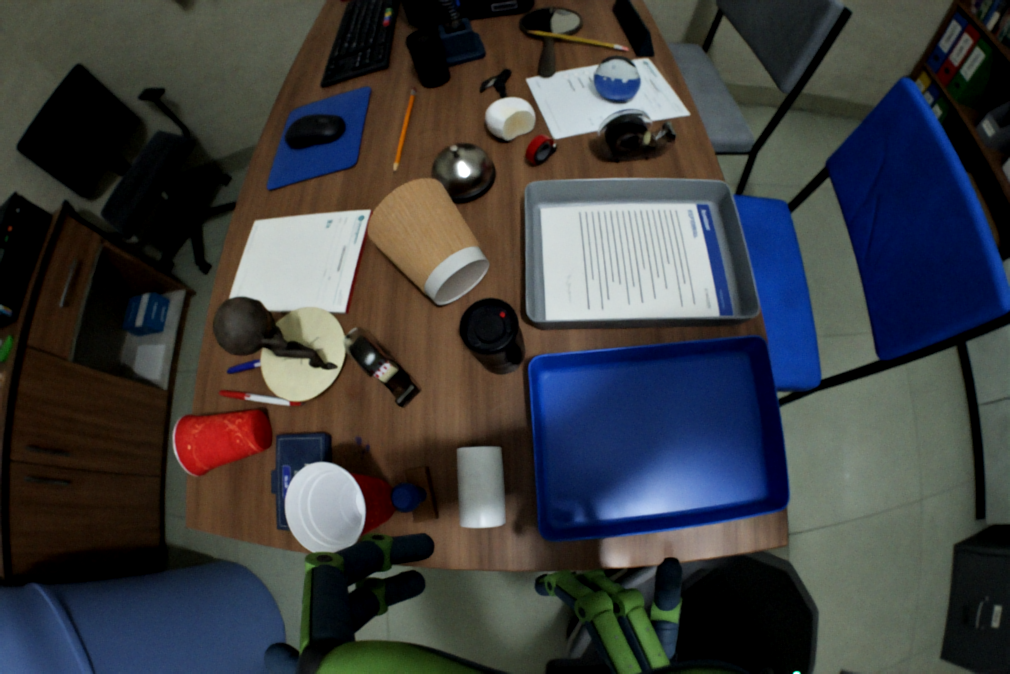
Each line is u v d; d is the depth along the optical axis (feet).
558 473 1.280
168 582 2.680
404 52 2.051
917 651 2.233
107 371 4.324
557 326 1.357
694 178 1.513
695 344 1.222
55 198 3.298
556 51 1.857
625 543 1.189
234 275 1.748
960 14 1.646
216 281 1.763
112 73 3.163
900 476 2.935
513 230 1.561
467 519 1.158
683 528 1.059
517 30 1.964
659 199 1.485
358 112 1.915
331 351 1.498
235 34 3.337
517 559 1.227
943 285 1.148
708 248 1.400
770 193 4.050
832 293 3.614
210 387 1.595
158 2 2.538
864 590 2.695
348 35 2.144
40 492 2.294
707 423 1.245
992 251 0.854
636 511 1.206
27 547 1.964
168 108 4.095
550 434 1.319
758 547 1.104
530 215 1.509
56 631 1.277
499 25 2.004
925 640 2.244
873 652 2.427
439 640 3.306
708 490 1.184
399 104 1.895
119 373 4.547
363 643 0.265
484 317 1.186
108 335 4.366
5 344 2.172
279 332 1.357
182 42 3.187
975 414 2.757
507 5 1.941
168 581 2.697
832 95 3.959
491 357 1.183
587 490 1.250
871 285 1.648
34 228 2.392
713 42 3.678
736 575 2.370
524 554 1.228
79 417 2.948
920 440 2.972
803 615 2.158
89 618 1.620
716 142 2.720
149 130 4.359
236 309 1.050
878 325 1.598
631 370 1.335
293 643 3.447
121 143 3.797
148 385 4.008
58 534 2.389
